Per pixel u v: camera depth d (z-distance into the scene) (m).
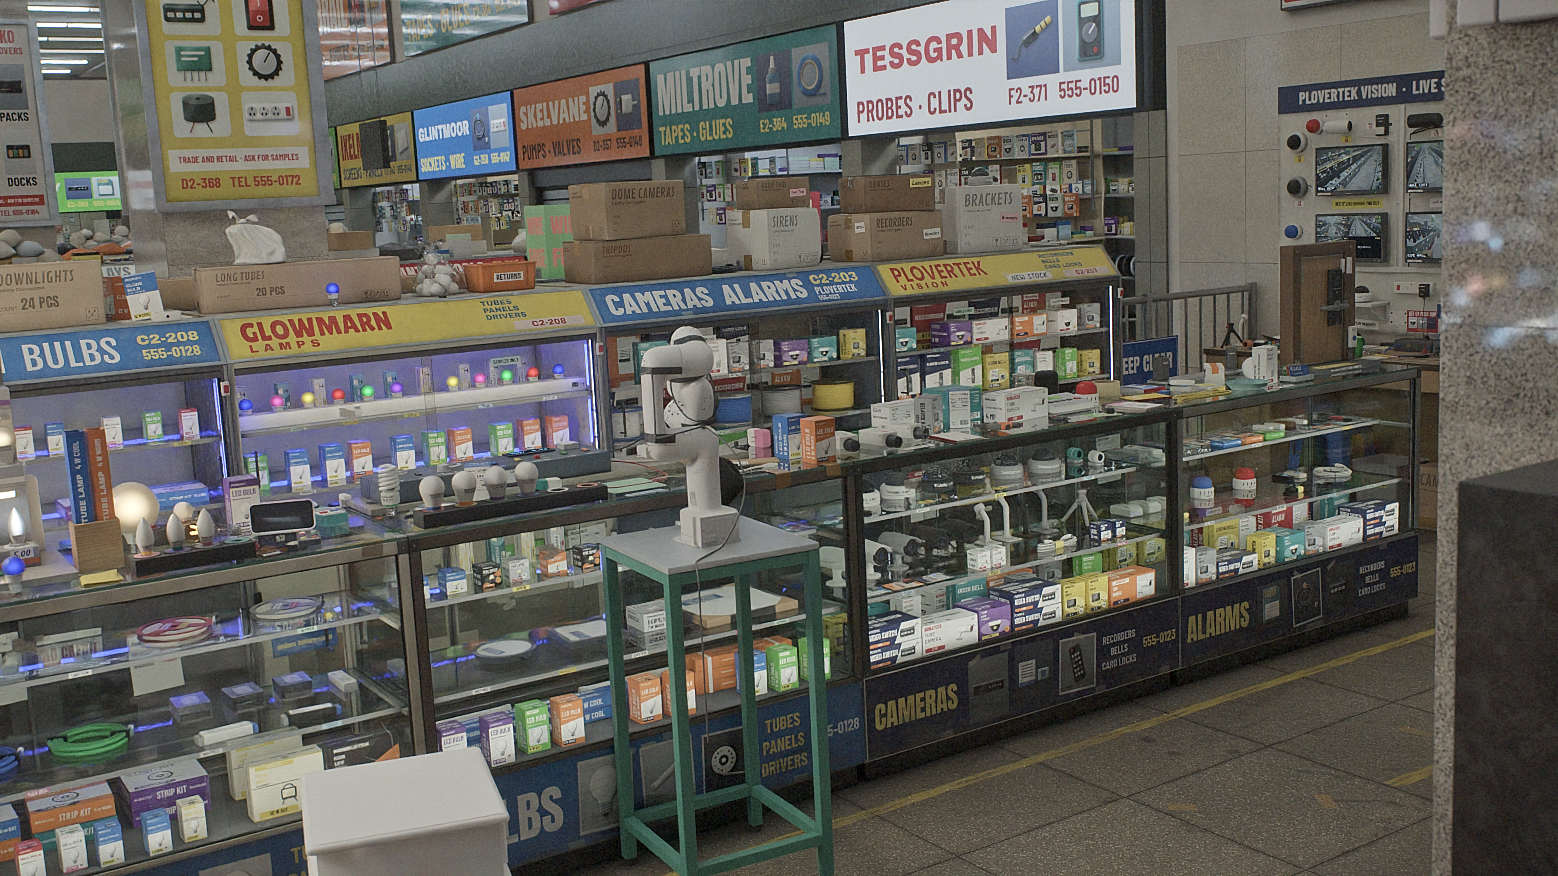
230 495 3.753
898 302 6.217
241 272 5.086
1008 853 3.948
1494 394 1.812
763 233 6.092
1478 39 1.774
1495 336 1.802
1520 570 1.385
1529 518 1.371
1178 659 5.122
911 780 4.467
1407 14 7.428
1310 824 4.030
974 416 4.948
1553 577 1.359
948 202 6.712
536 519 3.780
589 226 5.771
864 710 4.412
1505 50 1.749
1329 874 3.740
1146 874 3.789
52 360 4.563
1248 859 3.844
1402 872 3.731
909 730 4.507
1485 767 1.439
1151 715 4.905
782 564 3.657
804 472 4.210
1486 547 1.410
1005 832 4.076
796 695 4.271
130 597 3.276
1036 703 4.781
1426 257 7.408
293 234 7.874
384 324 5.121
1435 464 7.197
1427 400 7.543
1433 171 7.320
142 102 7.565
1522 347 1.776
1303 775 4.358
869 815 4.232
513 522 3.747
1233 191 8.428
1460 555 1.433
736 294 5.859
